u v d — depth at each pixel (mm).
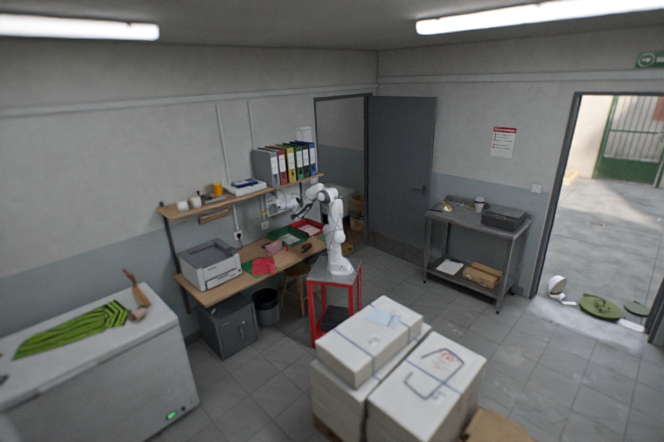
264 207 3402
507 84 3167
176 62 2504
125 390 2102
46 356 1937
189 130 2692
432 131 3633
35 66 1977
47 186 2150
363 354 2017
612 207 5882
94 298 2503
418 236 4185
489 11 1493
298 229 3534
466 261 4034
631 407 2450
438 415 1805
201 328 3126
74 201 2270
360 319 2306
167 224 2734
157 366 2216
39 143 2073
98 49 2163
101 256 2467
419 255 4261
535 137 3138
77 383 1895
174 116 2587
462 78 3404
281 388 2695
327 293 3847
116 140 2356
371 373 2030
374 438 1965
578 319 3309
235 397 2633
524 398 2543
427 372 2065
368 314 2346
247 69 2912
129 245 2585
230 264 2765
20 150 2019
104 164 2340
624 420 2361
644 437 2249
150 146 2519
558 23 2149
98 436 2052
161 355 2217
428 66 3641
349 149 5397
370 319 2298
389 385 1989
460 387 1960
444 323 3326
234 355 3032
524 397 2551
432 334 2362
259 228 3422
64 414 1886
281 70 3152
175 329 2243
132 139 2424
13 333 2211
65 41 2042
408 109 3759
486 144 3464
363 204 5065
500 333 3176
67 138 2162
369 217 4689
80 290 2425
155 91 2453
